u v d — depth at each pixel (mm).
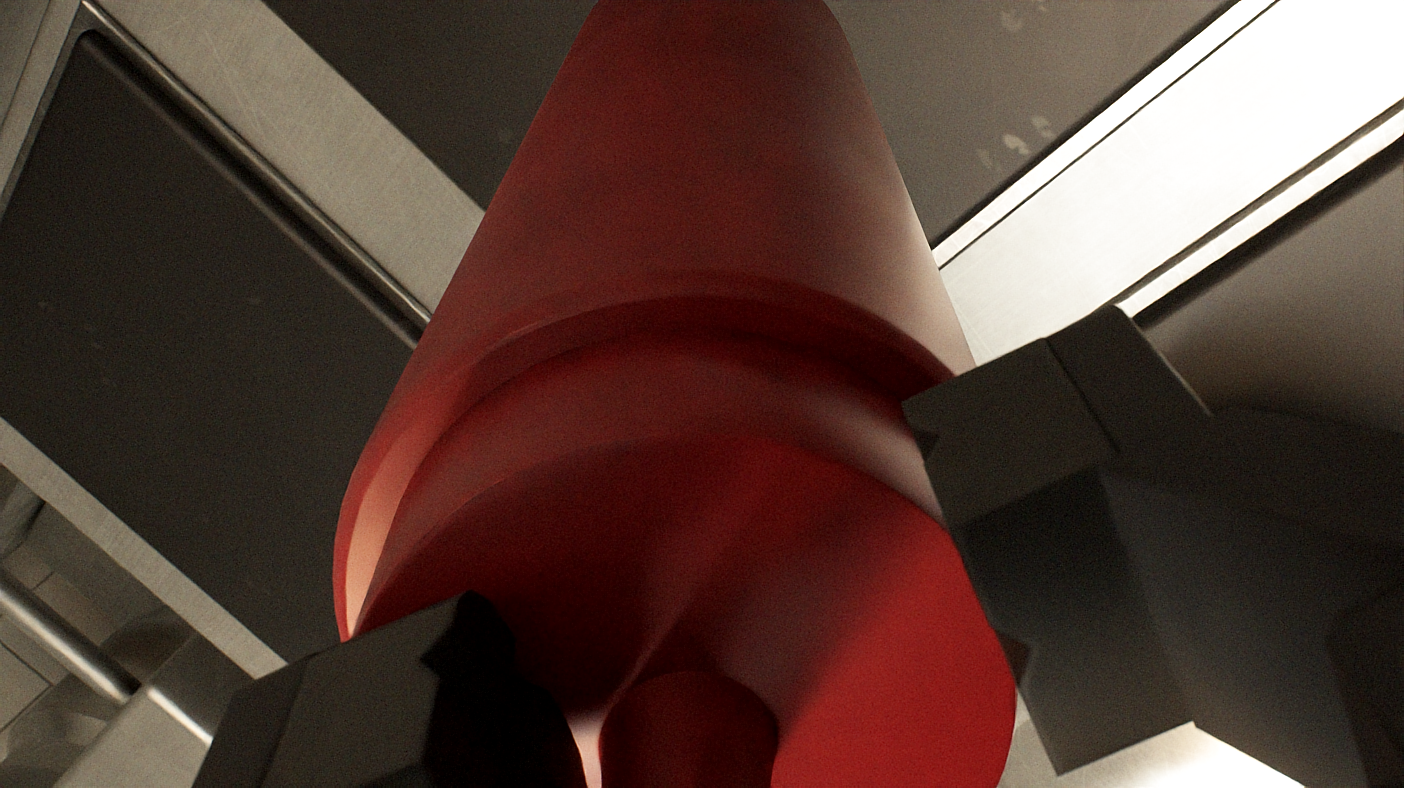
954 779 95
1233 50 385
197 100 546
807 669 89
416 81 485
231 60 530
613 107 143
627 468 83
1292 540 57
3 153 613
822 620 88
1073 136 409
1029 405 74
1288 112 388
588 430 84
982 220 440
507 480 83
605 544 84
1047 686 71
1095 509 67
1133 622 70
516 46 460
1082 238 435
